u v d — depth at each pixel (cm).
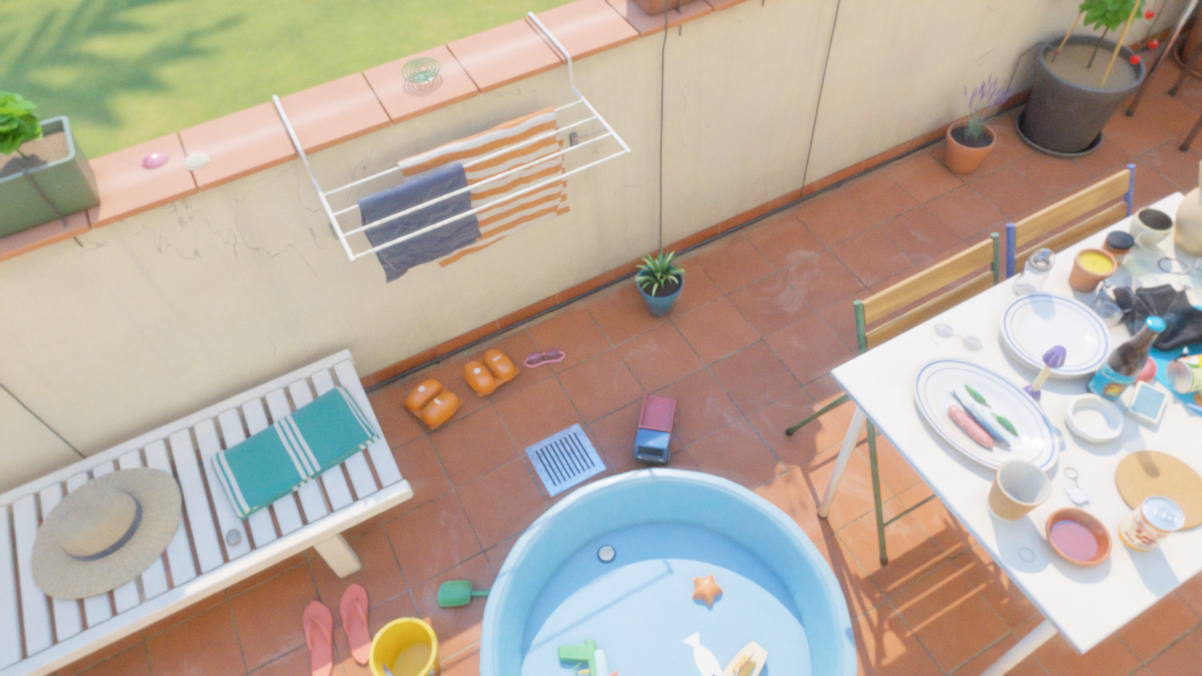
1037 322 194.4
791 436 265.0
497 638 209.4
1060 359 171.7
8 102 173.5
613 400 276.1
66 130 186.6
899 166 342.8
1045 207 324.9
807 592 221.9
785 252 315.0
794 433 265.7
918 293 199.5
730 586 234.2
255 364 248.8
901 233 319.0
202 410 243.3
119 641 232.0
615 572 237.9
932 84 322.1
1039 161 341.6
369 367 275.3
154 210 197.5
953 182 335.6
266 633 231.9
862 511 248.2
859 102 306.8
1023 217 321.9
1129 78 321.7
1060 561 160.8
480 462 263.3
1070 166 339.0
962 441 175.9
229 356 241.5
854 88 299.3
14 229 186.7
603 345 290.5
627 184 274.9
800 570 222.9
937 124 344.4
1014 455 174.1
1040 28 332.1
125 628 204.7
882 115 320.0
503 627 213.3
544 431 269.5
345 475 262.1
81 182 186.2
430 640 222.0
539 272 284.3
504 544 245.7
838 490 252.7
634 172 272.4
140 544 215.5
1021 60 341.8
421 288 261.2
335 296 245.5
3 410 216.0
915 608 229.6
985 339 194.6
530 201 239.8
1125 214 223.9
